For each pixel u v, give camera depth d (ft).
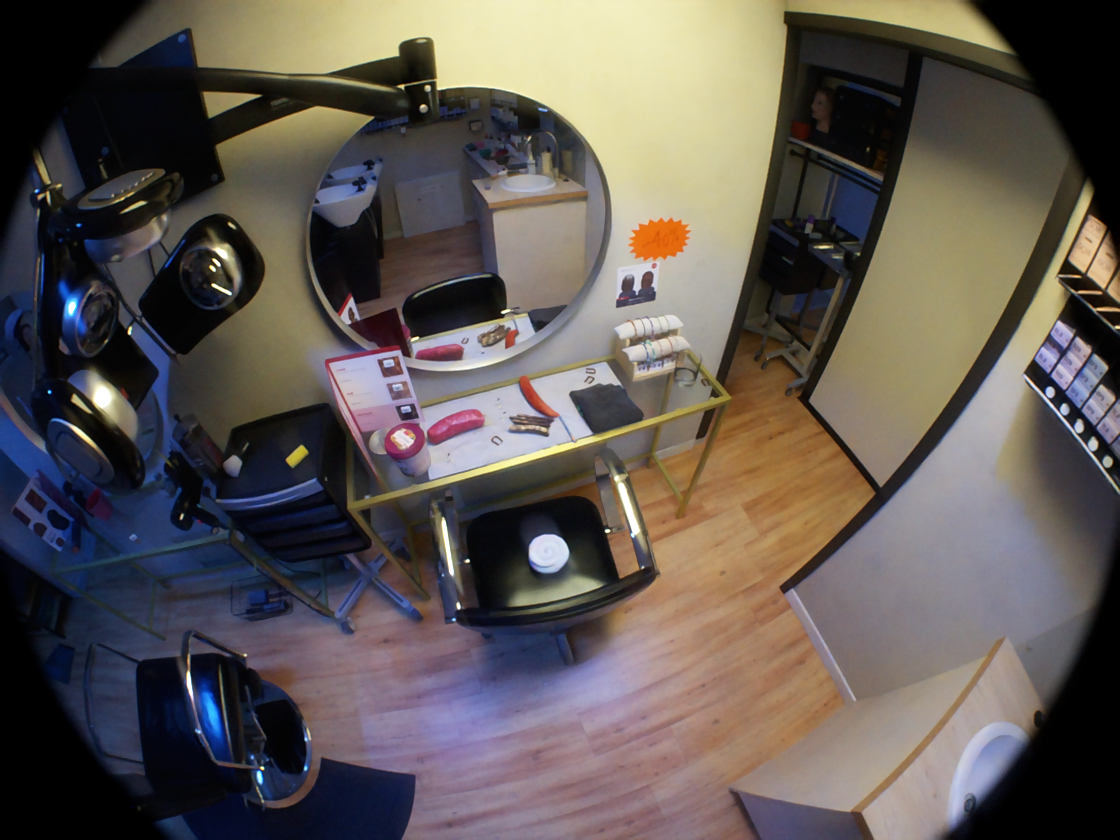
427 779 3.451
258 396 3.448
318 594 5.117
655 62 2.547
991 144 2.348
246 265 2.055
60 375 1.165
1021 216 2.366
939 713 1.690
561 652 4.546
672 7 2.177
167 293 1.935
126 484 1.105
